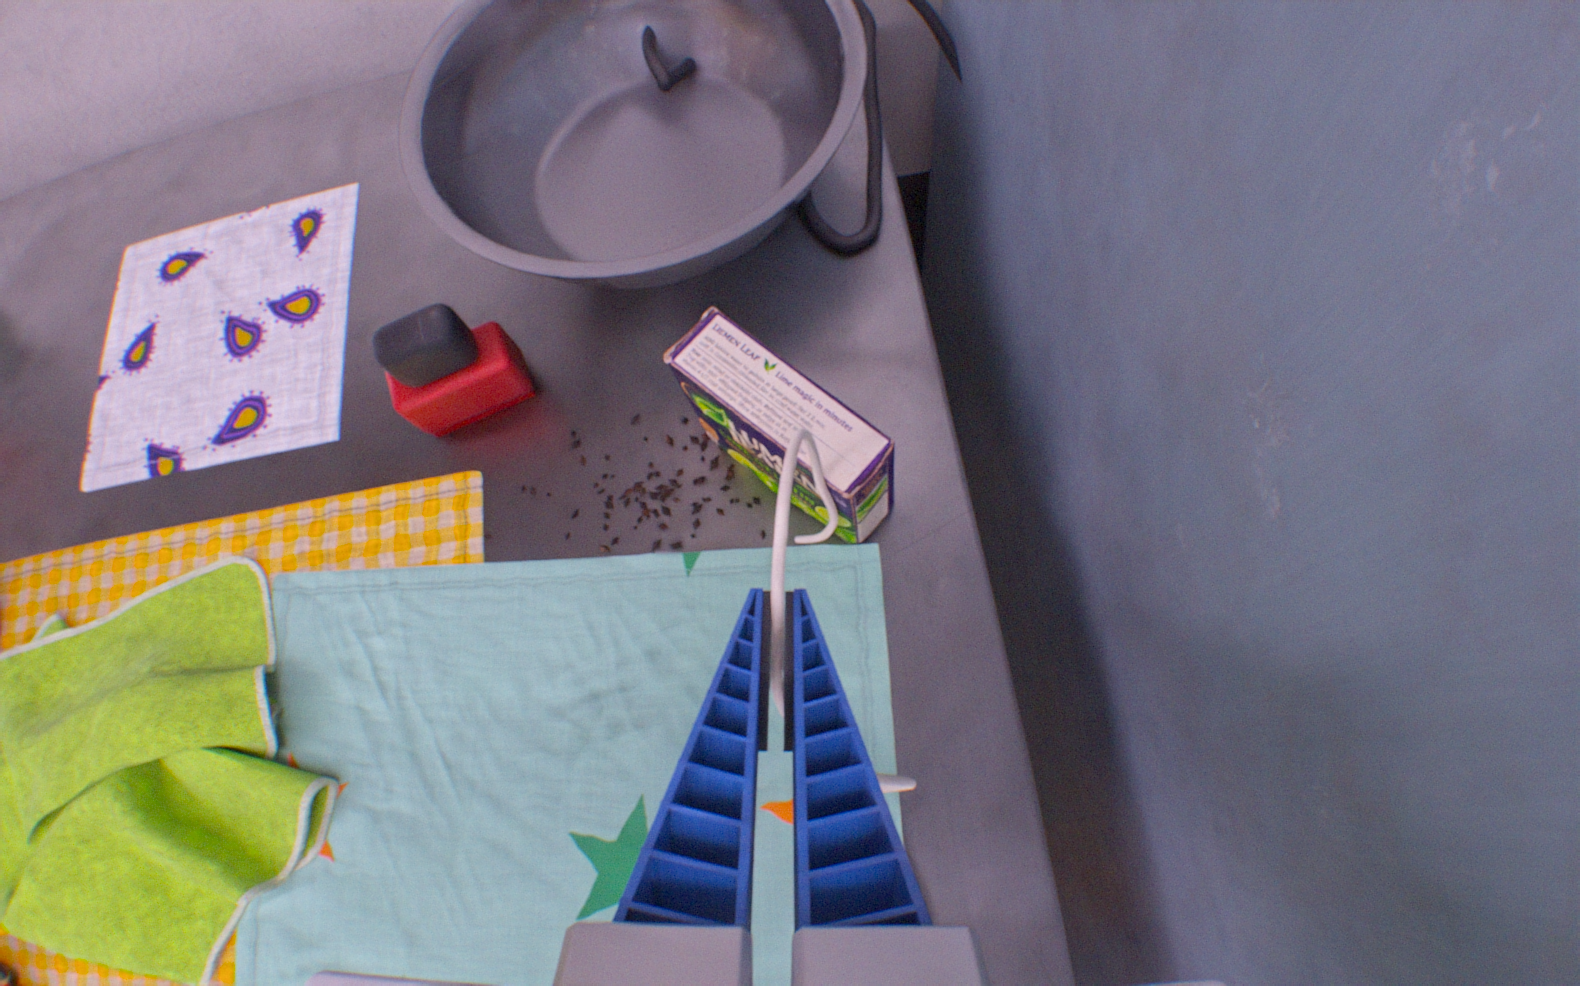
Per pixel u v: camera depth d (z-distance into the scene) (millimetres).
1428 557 141
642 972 99
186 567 364
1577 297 99
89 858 297
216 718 303
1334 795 184
